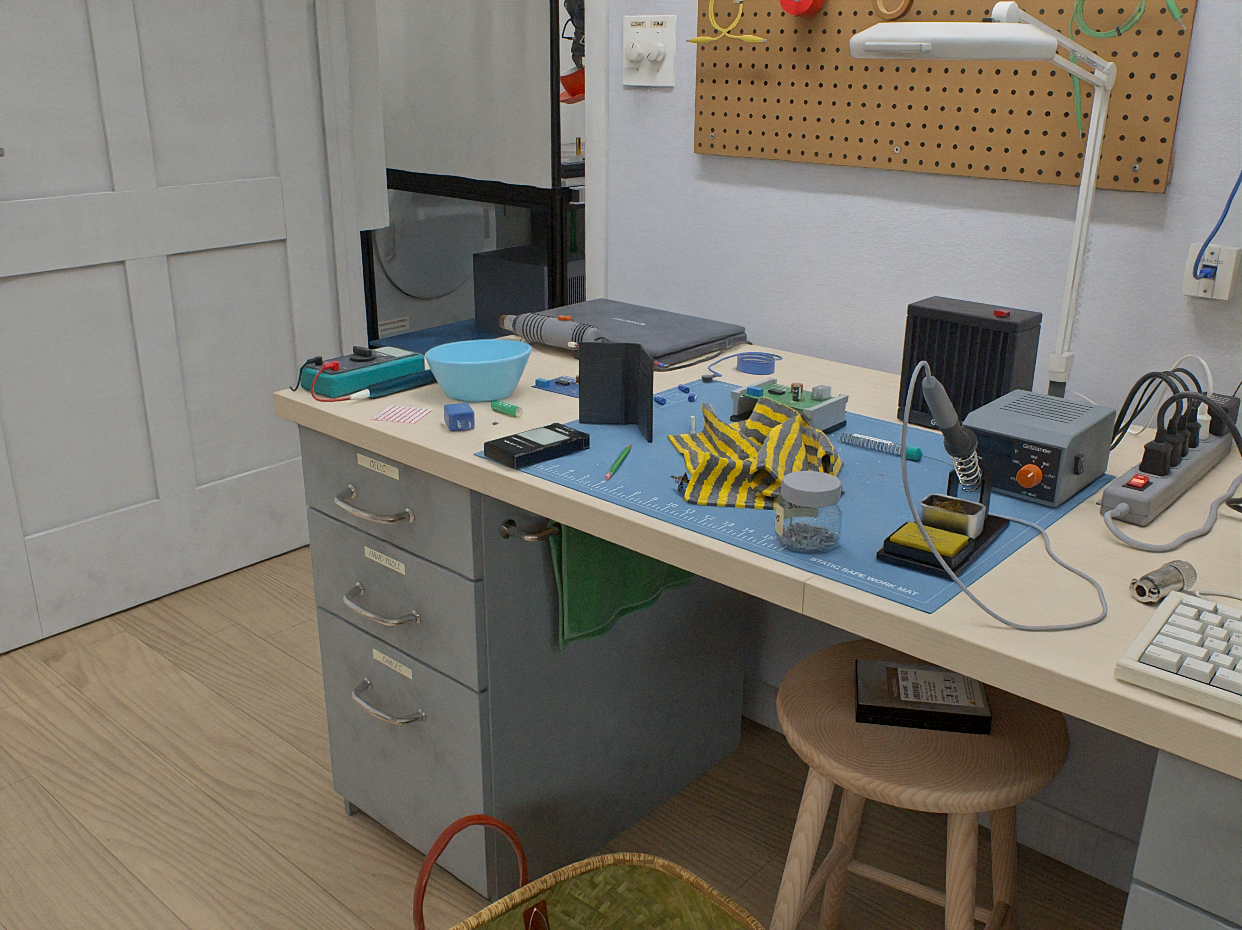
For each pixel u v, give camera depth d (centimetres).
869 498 125.5
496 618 150.0
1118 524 119.7
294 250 265.4
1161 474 123.6
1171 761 89.3
